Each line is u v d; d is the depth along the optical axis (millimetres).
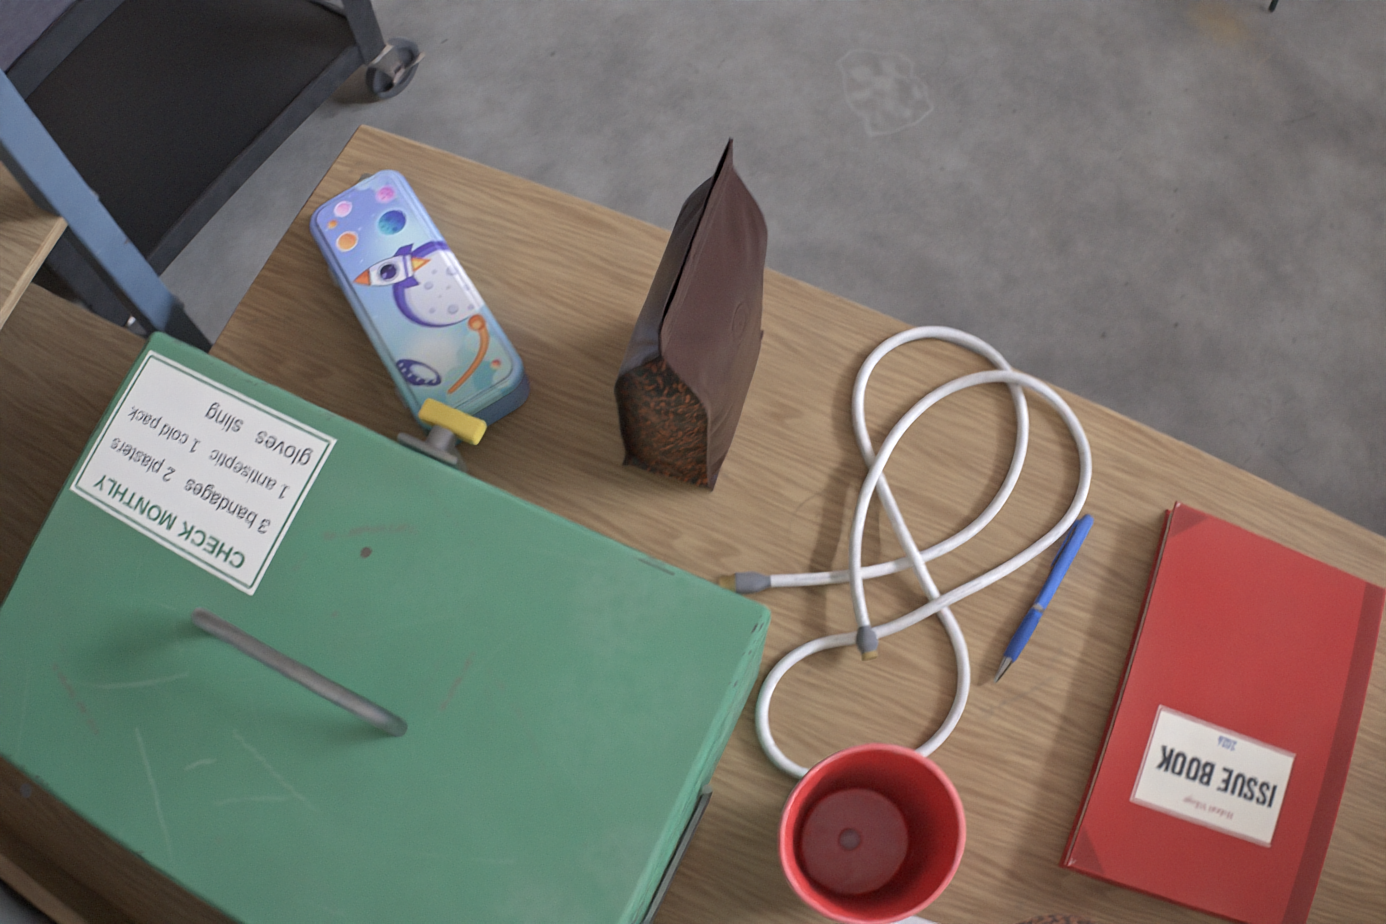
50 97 1720
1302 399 1712
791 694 741
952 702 738
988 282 1782
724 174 623
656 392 655
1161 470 795
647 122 1893
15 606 584
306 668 537
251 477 611
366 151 896
